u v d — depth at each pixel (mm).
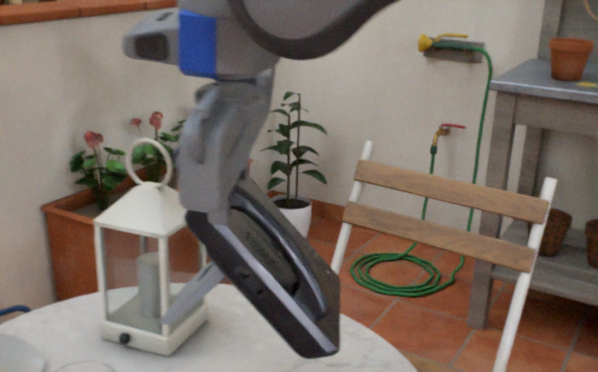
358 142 3150
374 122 3081
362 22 440
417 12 2843
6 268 2152
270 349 959
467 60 2776
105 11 2256
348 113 3135
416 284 2739
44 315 1026
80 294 2241
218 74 583
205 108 539
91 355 933
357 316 2495
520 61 2691
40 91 2130
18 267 2192
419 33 2864
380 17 2930
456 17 2769
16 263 2182
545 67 2400
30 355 904
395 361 940
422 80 2914
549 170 2751
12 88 2041
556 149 2715
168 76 2627
